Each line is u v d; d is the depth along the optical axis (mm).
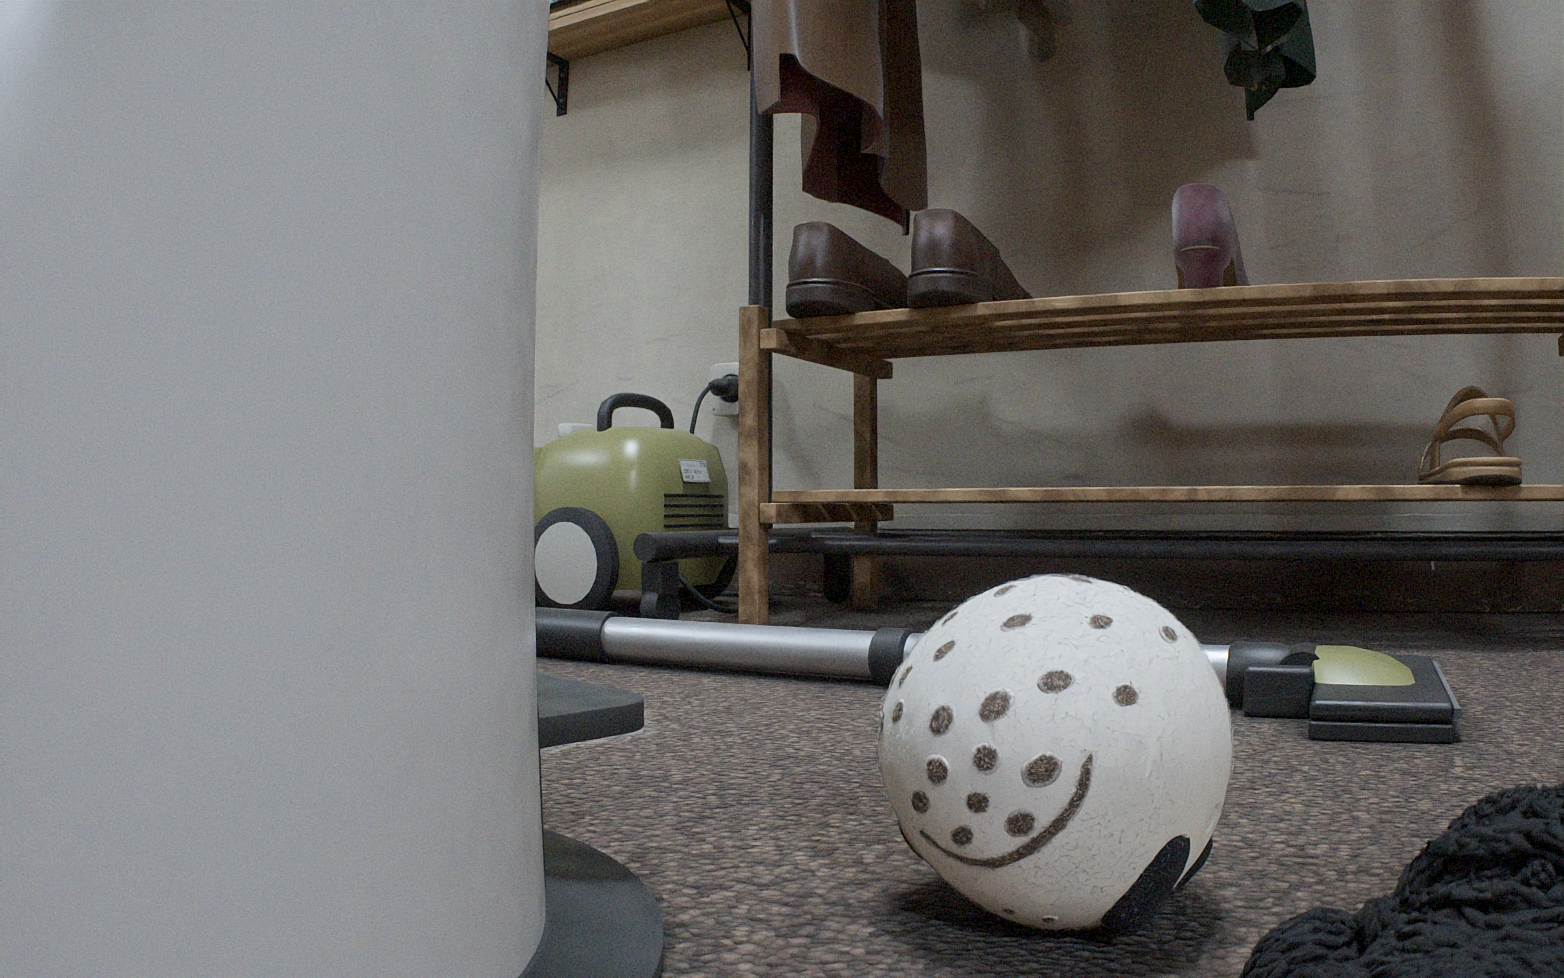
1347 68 1163
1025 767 256
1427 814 376
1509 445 1088
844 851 371
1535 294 764
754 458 1053
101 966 136
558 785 458
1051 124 1336
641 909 291
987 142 1376
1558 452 1060
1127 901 263
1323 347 1188
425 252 192
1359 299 840
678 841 382
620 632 817
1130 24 1285
